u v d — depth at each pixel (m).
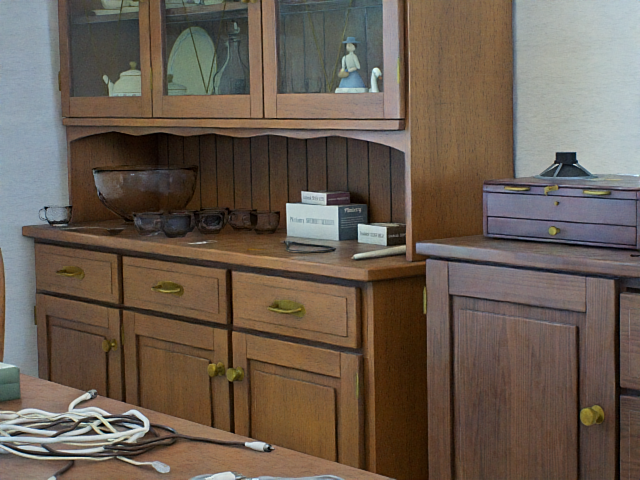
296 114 3.622
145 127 4.187
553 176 3.111
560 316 2.838
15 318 4.542
